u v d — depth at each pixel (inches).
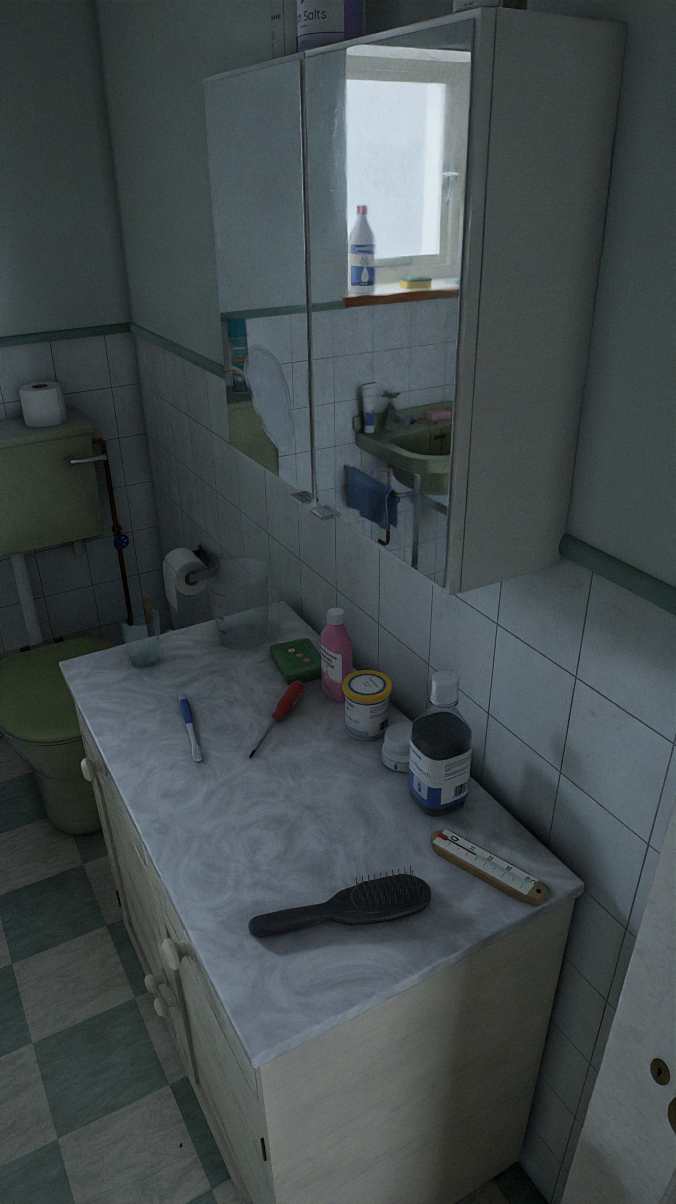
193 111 60.66
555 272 30.18
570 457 34.82
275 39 40.51
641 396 31.08
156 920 52.08
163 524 98.54
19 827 88.22
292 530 64.28
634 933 39.57
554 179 28.39
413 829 44.30
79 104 77.31
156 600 105.58
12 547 85.11
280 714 52.50
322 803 46.21
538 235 29.08
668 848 24.95
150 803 46.34
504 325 30.06
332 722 52.90
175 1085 62.84
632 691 35.60
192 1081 59.20
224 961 36.99
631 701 35.81
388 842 43.48
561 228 29.45
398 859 42.39
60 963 72.86
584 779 40.08
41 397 81.65
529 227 28.74
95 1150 58.39
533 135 27.21
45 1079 63.20
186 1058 58.49
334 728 52.33
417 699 53.23
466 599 45.27
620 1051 29.81
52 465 83.42
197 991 44.50
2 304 81.69
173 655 60.33
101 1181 56.48
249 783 47.78
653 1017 27.66
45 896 79.73
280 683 56.92
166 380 83.19
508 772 45.93
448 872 41.55
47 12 72.67
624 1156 31.36
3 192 77.39
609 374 32.19
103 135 79.55
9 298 81.77
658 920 26.19
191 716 53.18
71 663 59.51
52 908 78.41
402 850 42.95
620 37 27.21
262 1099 35.61
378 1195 46.17
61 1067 64.11
